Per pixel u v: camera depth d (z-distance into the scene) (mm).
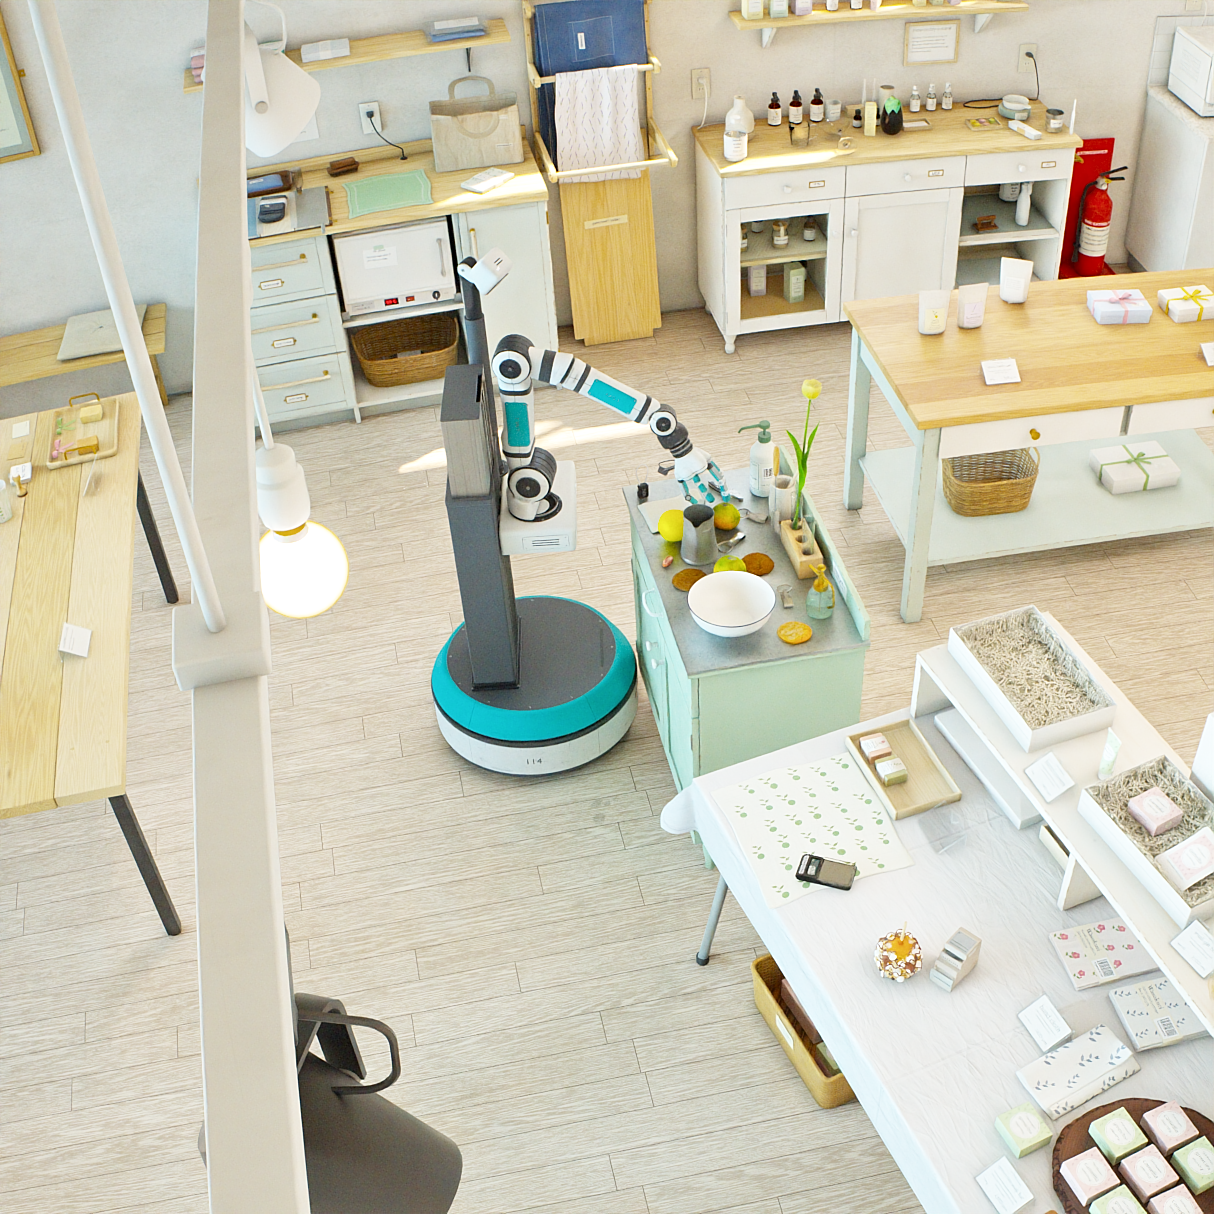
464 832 4393
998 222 5825
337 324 5392
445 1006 4012
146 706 4798
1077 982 3080
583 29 5090
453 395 3770
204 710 680
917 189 5488
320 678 4836
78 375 5815
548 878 4271
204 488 790
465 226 5202
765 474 3998
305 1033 660
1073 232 6209
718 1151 3707
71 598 4002
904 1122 2914
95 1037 3991
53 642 3890
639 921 4163
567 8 5024
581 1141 3740
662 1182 3660
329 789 4525
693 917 4164
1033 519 4857
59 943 4199
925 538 4620
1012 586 4985
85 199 523
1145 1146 2805
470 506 3891
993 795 3417
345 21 4981
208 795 646
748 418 5656
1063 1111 2894
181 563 5260
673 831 3633
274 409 5607
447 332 5997
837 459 5468
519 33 5150
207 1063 560
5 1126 3822
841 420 5628
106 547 4137
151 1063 3932
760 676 3718
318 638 4960
